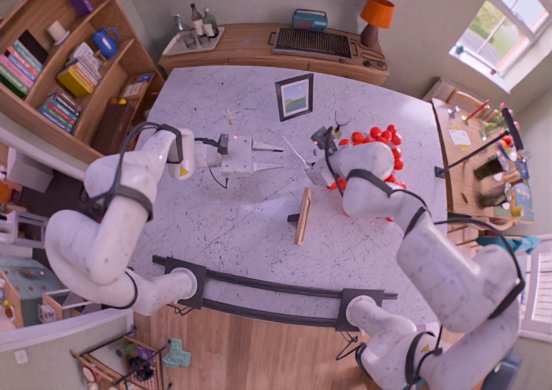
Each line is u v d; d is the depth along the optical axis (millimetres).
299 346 1412
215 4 986
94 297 238
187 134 472
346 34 1133
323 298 721
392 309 700
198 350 1391
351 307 668
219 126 890
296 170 838
